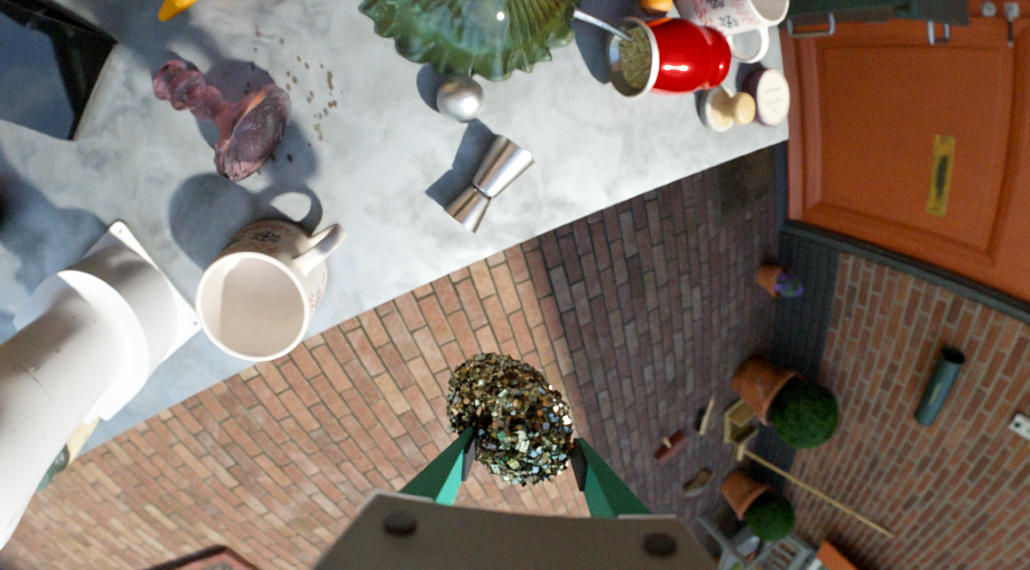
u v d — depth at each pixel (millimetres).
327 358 1246
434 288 1302
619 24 320
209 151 262
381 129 314
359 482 1494
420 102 317
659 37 298
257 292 317
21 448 103
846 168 1427
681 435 2191
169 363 307
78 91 175
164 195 257
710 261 1762
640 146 416
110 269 217
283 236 275
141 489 1107
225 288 291
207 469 1204
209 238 288
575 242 1439
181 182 260
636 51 329
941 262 1133
